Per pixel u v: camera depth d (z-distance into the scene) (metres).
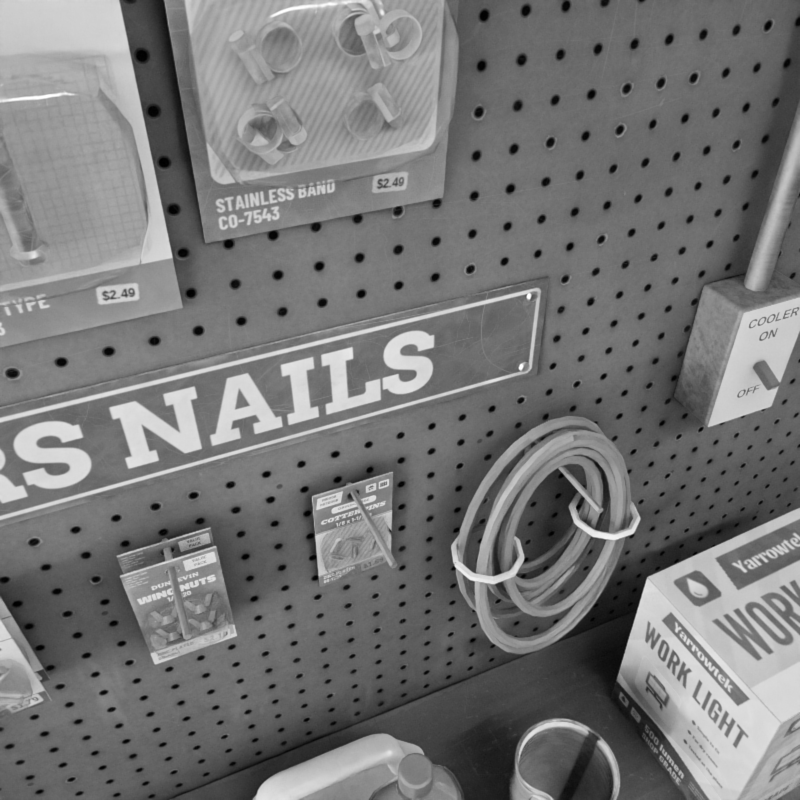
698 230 0.569
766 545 0.704
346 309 0.485
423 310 0.507
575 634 0.866
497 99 0.442
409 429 0.570
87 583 0.532
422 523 0.641
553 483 0.682
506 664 0.835
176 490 0.515
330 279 0.468
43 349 0.421
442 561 0.683
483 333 0.541
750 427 0.758
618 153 0.499
